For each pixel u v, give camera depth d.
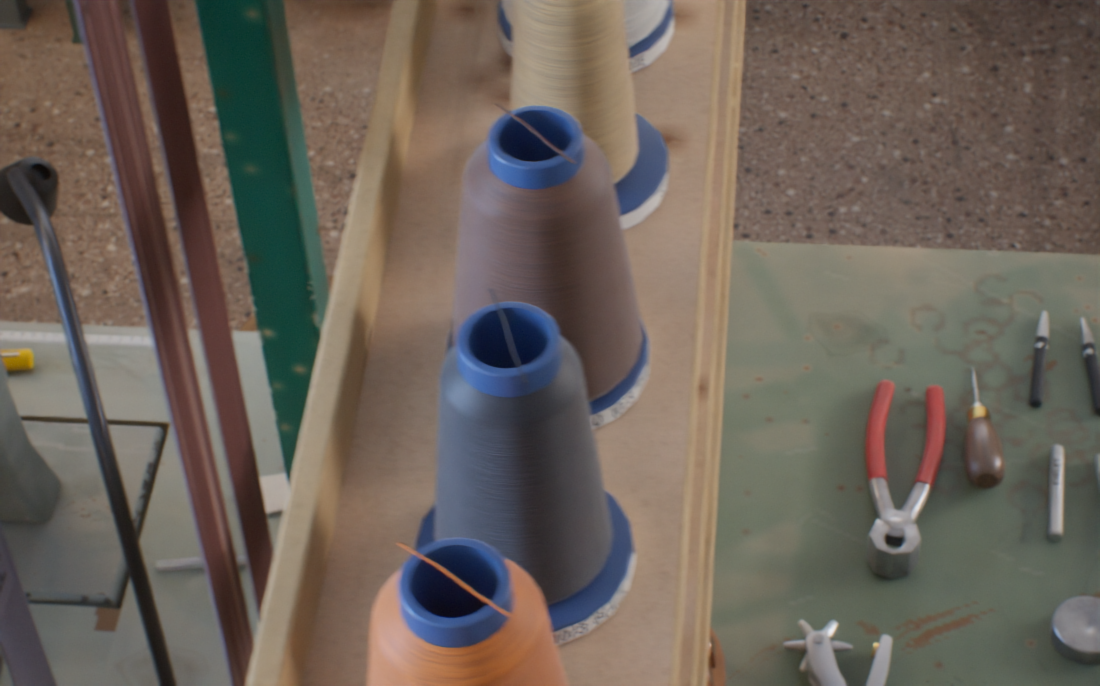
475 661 0.626
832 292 1.898
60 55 3.535
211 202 3.304
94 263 3.229
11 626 1.182
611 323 0.786
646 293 0.852
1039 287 1.894
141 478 1.971
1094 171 3.282
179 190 0.933
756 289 1.904
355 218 0.841
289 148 1.002
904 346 1.855
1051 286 1.894
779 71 3.451
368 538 0.780
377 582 0.767
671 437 0.805
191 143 0.949
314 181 3.325
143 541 1.927
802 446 1.789
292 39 3.541
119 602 1.894
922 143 3.334
